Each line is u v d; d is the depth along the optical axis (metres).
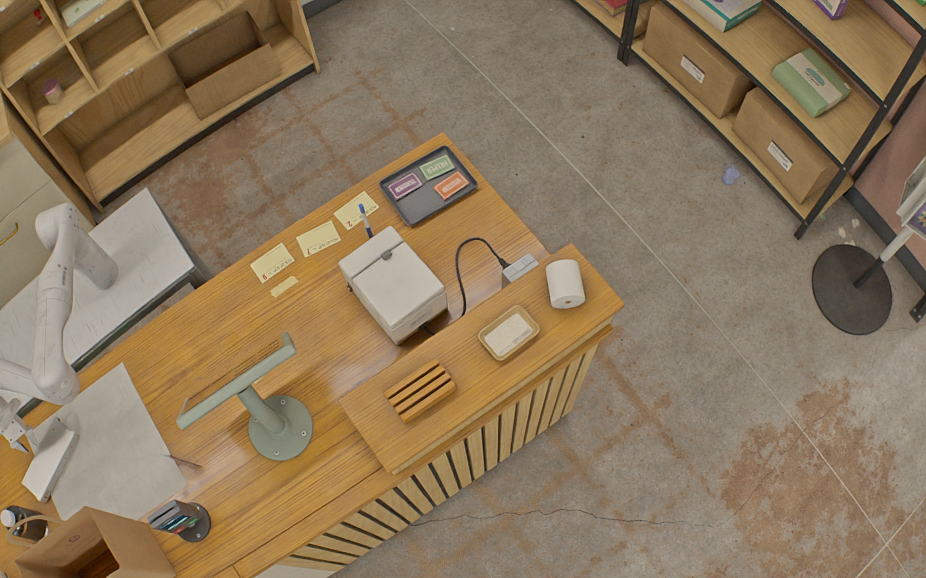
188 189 2.894
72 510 1.468
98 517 1.225
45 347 1.267
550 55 3.109
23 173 2.183
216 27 2.859
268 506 1.481
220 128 3.014
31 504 1.471
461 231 1.730
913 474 2.301
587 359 1.831
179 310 1.672
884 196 2.555
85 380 1.603
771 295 2.624
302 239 1.735
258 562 1.431
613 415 2.468
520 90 3.031
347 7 3.279
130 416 1.565
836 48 1.951
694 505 2.326
